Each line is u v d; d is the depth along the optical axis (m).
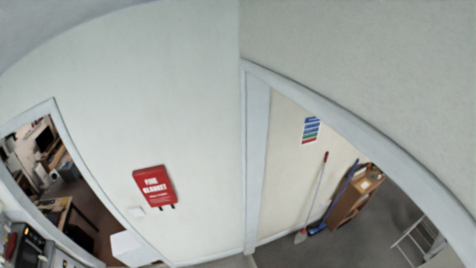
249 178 0.969
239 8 0.549
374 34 0.158
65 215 1.150
